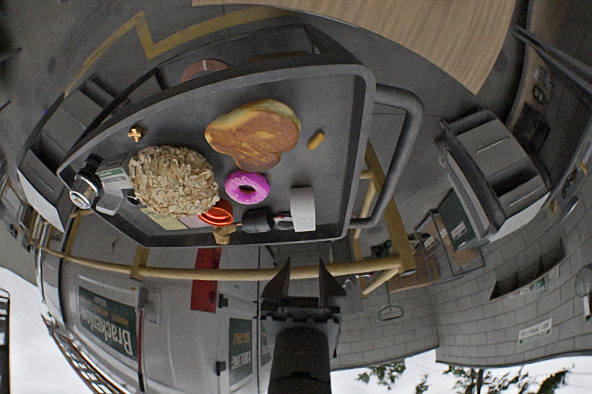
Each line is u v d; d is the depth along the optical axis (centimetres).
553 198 48.0
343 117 30.9
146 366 70.1
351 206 44.4
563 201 45.6
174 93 20.9
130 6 31.3
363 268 60.2
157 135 30.4
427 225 242.9
